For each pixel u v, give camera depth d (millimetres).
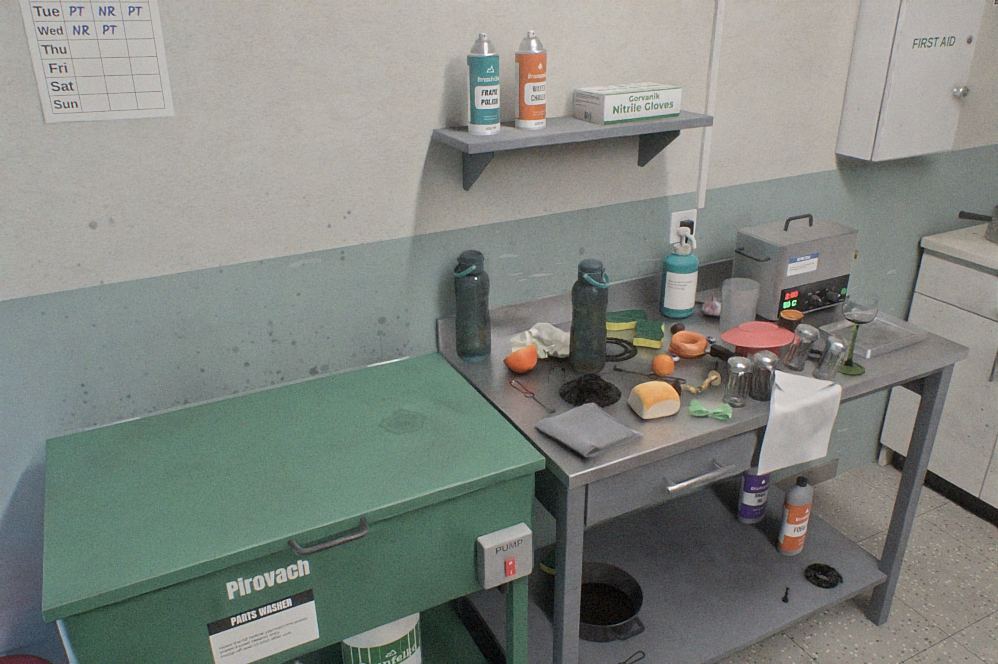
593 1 1744
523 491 1454
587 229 1968
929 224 2600
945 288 2558
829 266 2005
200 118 1466
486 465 1411
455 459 1429
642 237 2059
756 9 1955
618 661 1906
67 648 1157
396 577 1390
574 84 1799
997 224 2490
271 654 1326
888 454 2945
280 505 1311
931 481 2831
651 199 2026
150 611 1190
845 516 2686
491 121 1602
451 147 1719
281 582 1281
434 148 1701
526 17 1686
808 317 2041
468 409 1593
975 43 2159
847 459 2902
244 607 1266
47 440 1502
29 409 1519
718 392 1683
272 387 1736
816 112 2178
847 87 2185
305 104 1543
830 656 2140
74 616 1136
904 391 2775
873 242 2502
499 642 1965
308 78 1528
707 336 1914
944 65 2135
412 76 1620
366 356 1815
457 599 2199
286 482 1370
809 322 2012
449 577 1449
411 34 1587
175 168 1478
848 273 2050
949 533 2600
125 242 1487
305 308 1702
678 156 2015
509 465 1410
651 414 1575
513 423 1584
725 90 2005
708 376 1716
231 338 1651
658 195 2032
